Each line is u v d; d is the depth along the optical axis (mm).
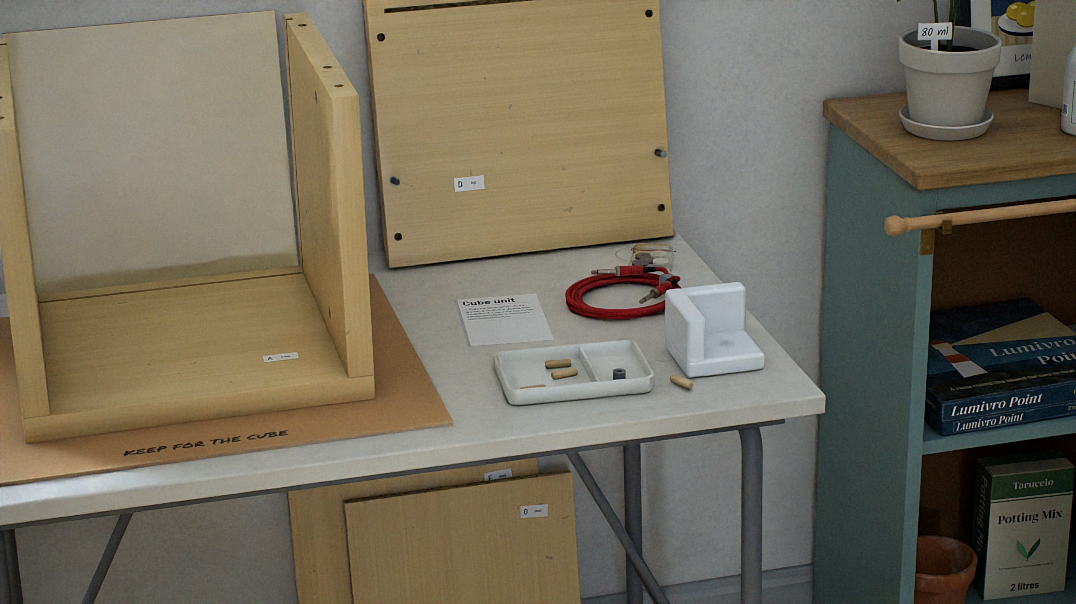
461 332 2576
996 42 2741
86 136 2667
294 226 2753
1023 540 3121
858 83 2949
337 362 2416
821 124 2958
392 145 2732
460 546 2996
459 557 2999
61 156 2664
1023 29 2935
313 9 2711
